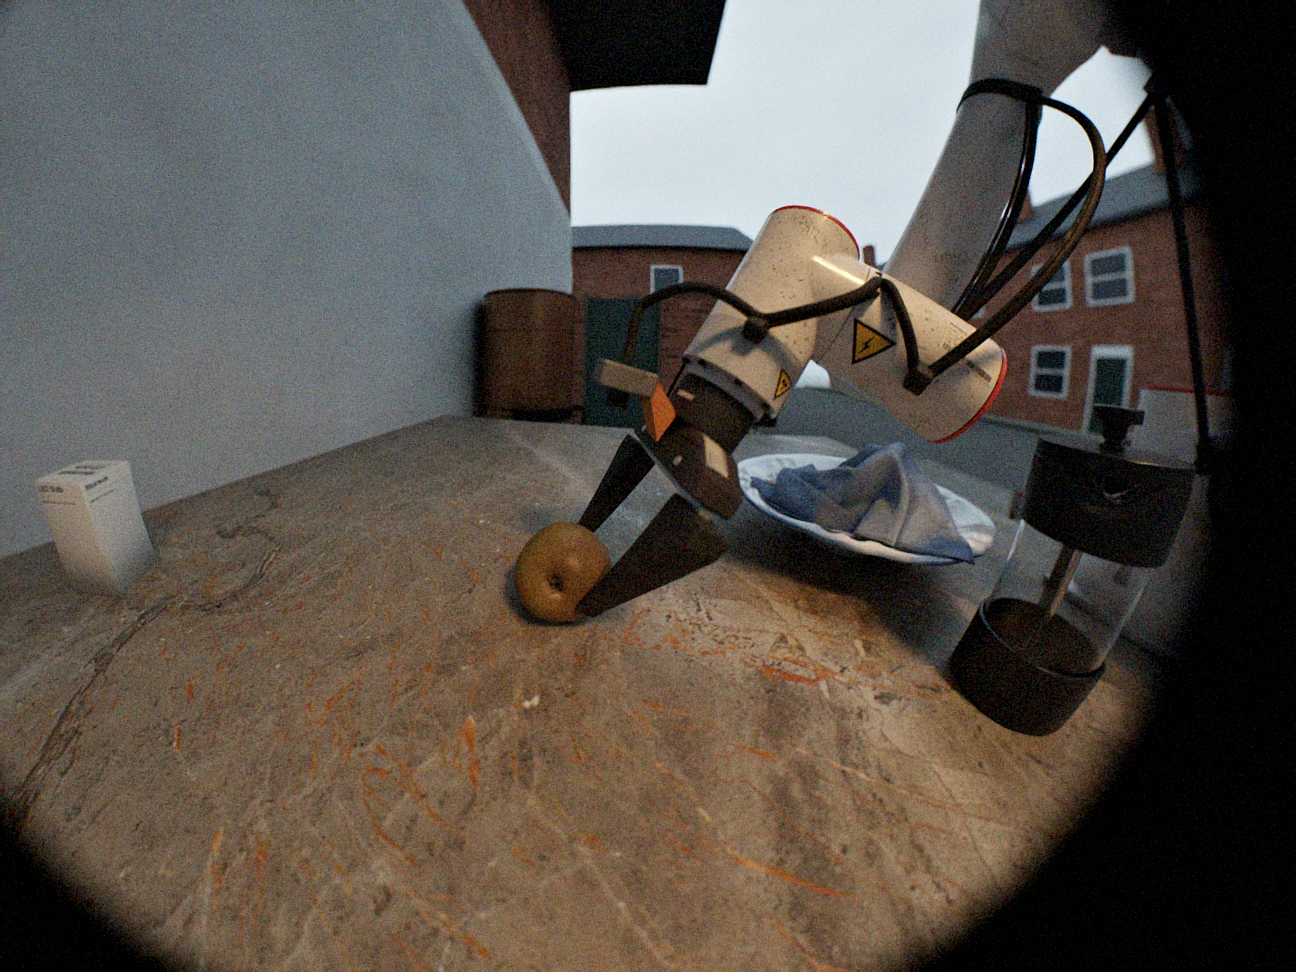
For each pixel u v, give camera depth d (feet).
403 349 3.028
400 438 2.400
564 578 0.622
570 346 4.335
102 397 0.716
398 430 2.659
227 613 0.507
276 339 1.687
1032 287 0.173
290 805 0.182
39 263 0.391
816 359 0.556
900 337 0.379
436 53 2.615
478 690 0.479
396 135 2.421
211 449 1.275
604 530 1.156
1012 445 7.685
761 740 0.312
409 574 0.838
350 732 0.337
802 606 0.621
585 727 0.401
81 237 0.534
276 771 0.223
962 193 0.367
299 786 0.215
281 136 1.383
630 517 1.255
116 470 0.473
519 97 5.323
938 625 0.378
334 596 0.684
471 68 3.402
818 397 32.263
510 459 2.018
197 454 1.191
